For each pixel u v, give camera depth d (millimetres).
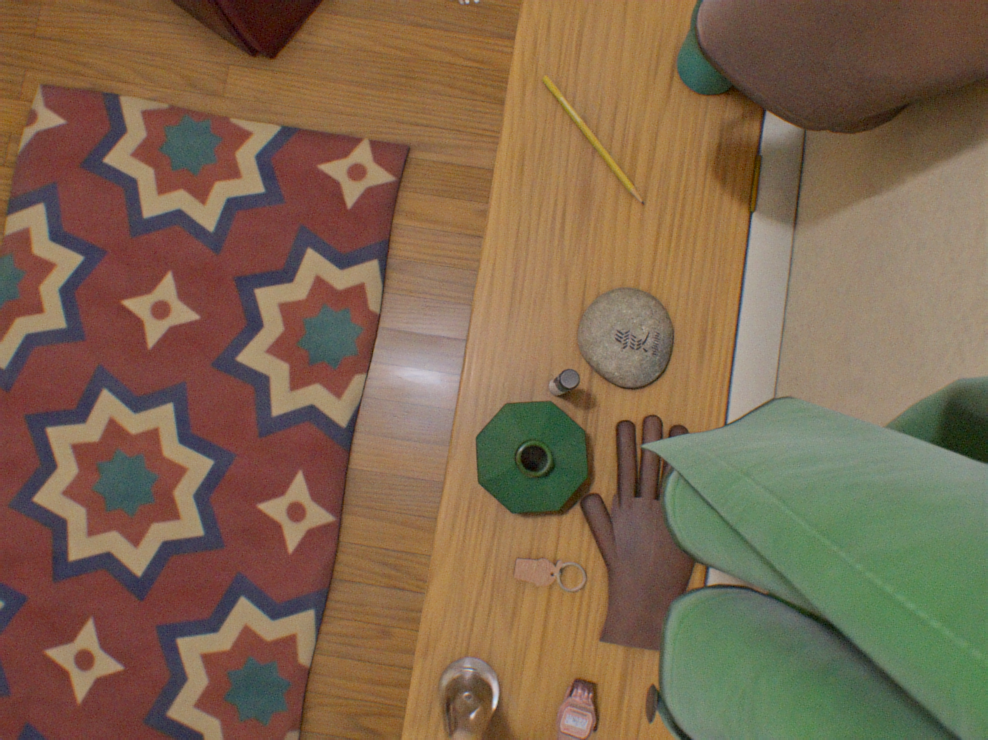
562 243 801
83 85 1305
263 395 1235
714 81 782
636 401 782
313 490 1219
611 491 773
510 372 786
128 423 1235
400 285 1264
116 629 1201
